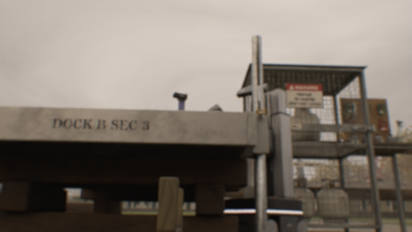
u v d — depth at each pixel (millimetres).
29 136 1340
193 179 1622
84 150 1915
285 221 2031
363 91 3404
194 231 1549
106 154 1912
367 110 3348
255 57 1589
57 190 1840
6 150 1743
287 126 2352
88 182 1608
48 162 1627
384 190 3951
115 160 1638
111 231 1540
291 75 3695
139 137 1351
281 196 2196
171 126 1366
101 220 1551
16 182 1546
